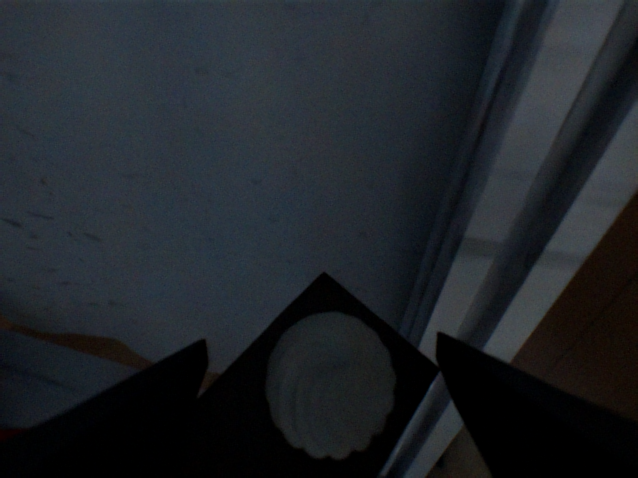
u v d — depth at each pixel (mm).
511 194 82
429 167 126
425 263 137
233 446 75
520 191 81
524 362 809
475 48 100
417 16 102
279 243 179
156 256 218
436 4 98
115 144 170
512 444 60
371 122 128
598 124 73
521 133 74
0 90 172
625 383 509
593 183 76
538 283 95
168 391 72
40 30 140
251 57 122
